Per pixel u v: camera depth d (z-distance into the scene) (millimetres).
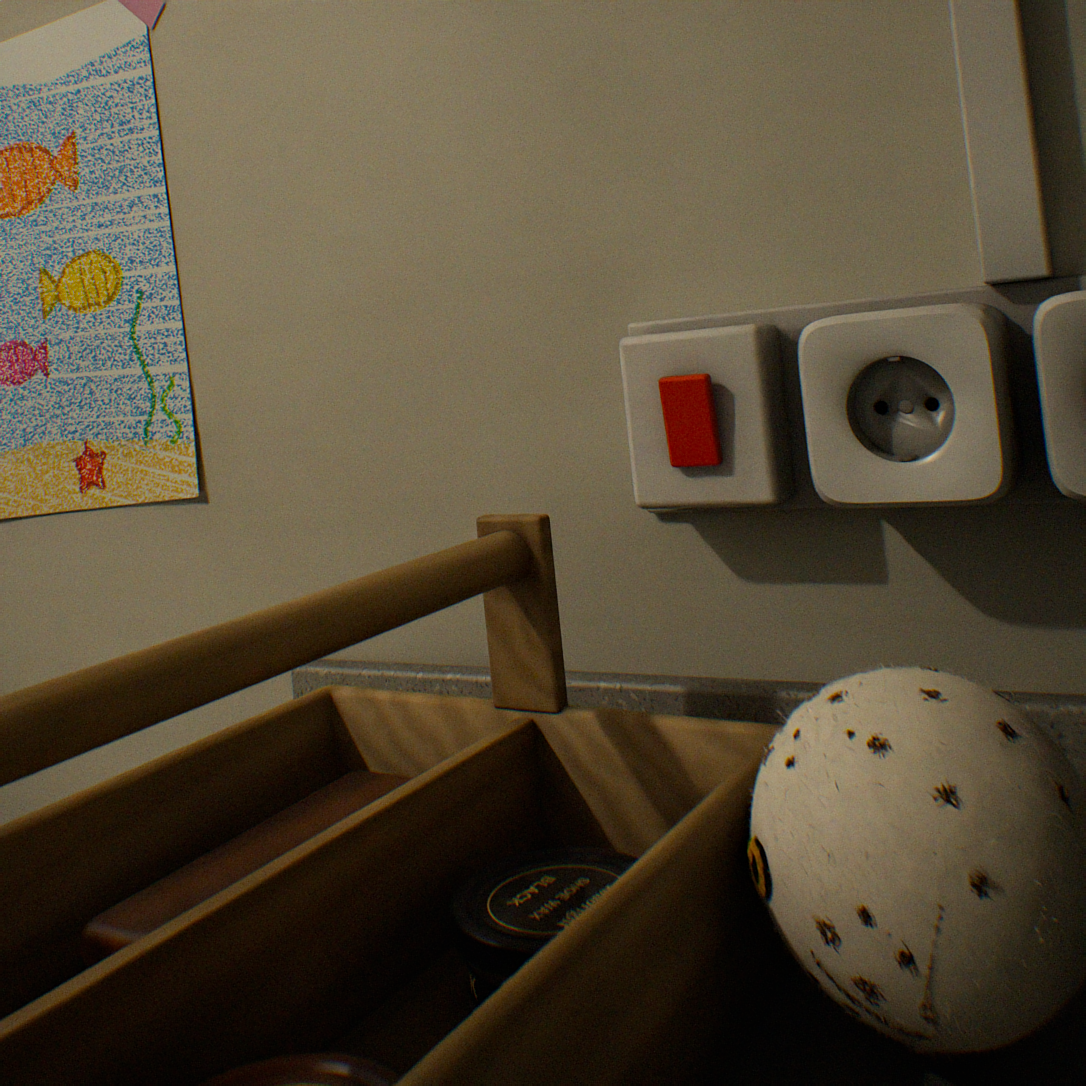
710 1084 338
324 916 370
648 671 554
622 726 459
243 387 673
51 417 746
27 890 405
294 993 356
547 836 477
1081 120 466
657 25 552
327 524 644
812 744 343
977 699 343
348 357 637
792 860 332
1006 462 434
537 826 474
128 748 717
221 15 681
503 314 591
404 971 398
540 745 479
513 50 589
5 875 399
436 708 507
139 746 712
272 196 663
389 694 523
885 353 454
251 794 493
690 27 544
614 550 562
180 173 696
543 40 581
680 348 508
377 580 408
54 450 745
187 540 693
